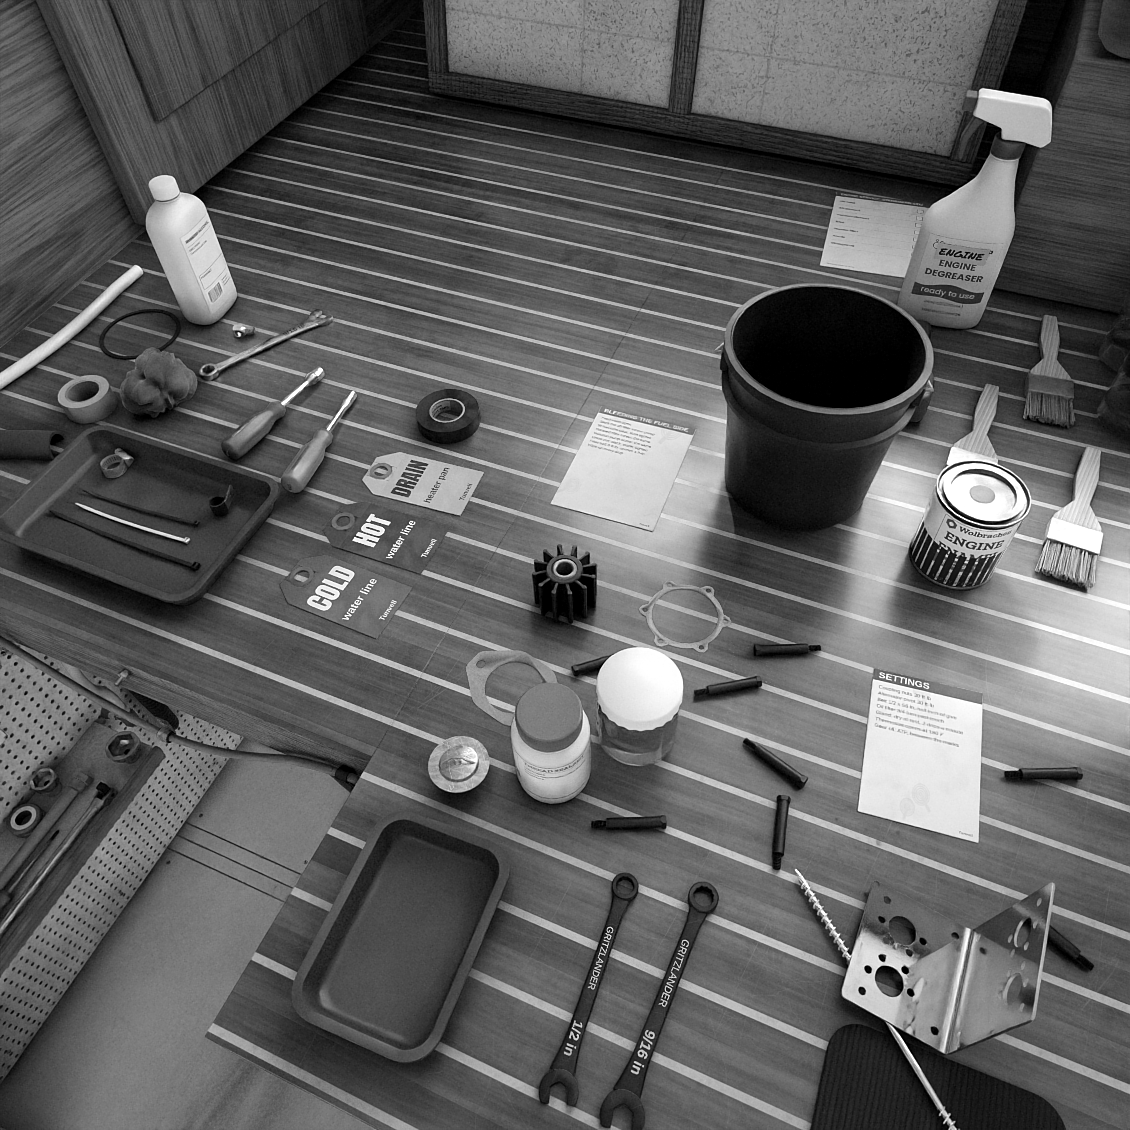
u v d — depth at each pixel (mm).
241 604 936
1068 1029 674
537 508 1006
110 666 945
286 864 1864
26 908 1366
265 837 1900
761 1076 660
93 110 1209
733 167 1440
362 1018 690
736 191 1396
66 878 1390
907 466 1030
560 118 1554
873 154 1383
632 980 703
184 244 1128
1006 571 935
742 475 955
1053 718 831
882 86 1331
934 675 862
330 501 1021
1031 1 1434
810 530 976
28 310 1231
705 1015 686
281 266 1306
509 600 930
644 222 1350
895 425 866
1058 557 936
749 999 692
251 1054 678
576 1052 669
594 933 725
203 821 1926
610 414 1095
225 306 1228
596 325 1203
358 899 736
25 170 1168
